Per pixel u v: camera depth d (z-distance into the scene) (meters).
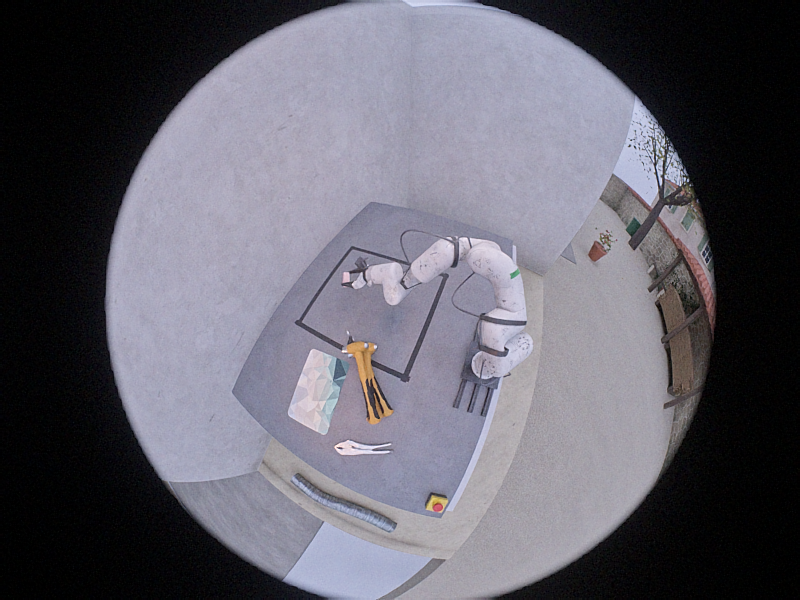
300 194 0.834
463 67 0.639
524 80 0.523
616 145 0.446
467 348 0.802
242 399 0.605
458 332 0.842
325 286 0.961
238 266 0.648
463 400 0.685
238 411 0.769
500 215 1.888
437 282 0.986
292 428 0.583
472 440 0.595
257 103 0.259
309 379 0.705
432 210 2.274
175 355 0.333
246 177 0.479
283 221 0.816
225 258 0.559
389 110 1.019
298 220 0.916
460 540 0.659
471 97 0.914
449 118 1.193
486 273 0.425
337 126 0.754
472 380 0.704
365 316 0.875
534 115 0.794
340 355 0.773
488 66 0.542
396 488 0.487
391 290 0.645
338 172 1.009
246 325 0.795
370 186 1.416
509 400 1.440
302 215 0.927
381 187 1.577
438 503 0.406
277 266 0.906
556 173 1.143
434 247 0.506
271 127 0.422
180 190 0.197
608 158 0.626
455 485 0.490
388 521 0.789
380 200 1.674
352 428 0.616
